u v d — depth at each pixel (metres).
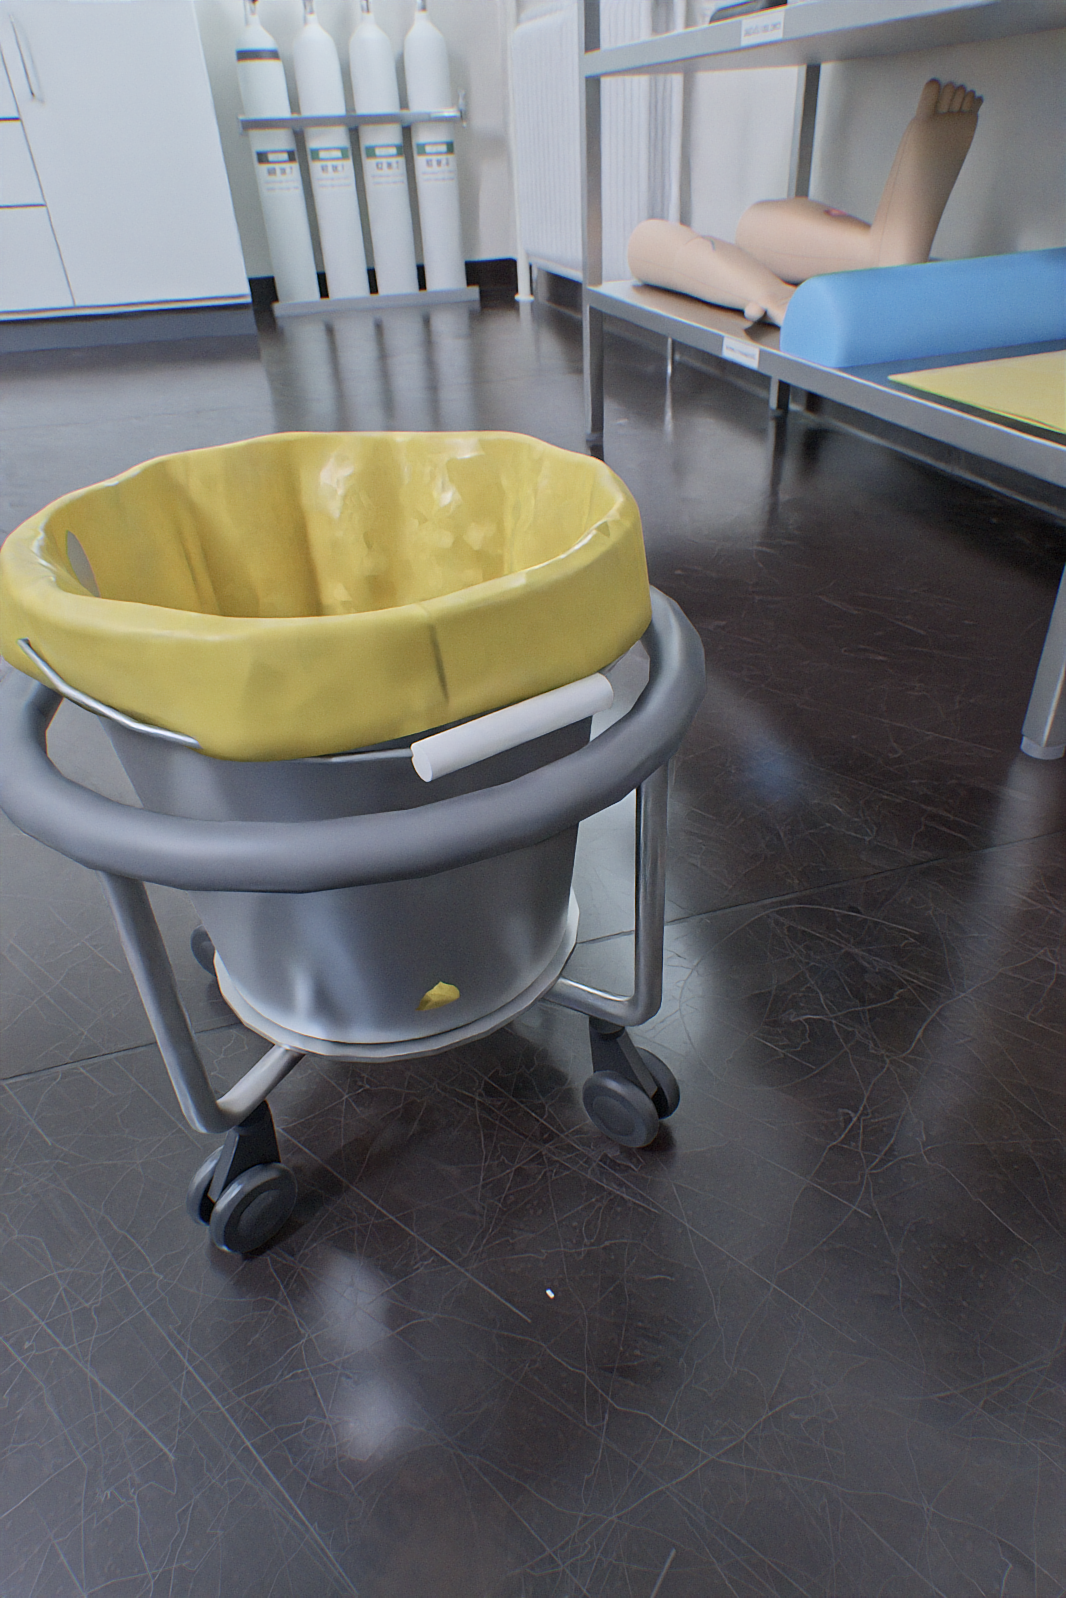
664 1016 0.674
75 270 2.959
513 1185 0.572
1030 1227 0.538
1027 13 0.950
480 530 0.581
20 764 0.426
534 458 0.548
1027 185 1.387
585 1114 0.610
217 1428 0.473
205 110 2.854
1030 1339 0.490
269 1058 0.532
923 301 1.122
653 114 2.316
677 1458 0.453
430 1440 0.464
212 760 0.410
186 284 3.050
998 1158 0.573
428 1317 0.511
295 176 3.334
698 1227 0.545
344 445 0.582
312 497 0.589
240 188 3.431
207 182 2.938
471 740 0.387
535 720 0.402
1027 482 1.478
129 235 2.951
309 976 0.496
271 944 0.487
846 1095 0.614
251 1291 0.527
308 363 2.736
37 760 0.430
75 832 0.389
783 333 1.209
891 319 1.116
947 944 0.720
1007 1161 0.571
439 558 0.590
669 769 0.934
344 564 0.592
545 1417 0.470
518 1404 0.475
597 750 0.414
